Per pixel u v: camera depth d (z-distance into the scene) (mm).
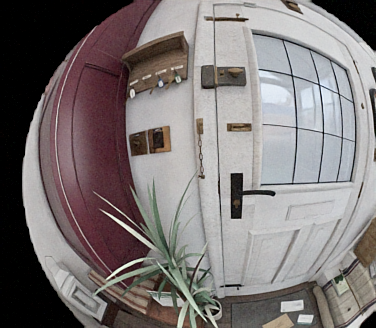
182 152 380
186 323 302
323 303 398
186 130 356
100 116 216
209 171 386
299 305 527
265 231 476
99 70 123
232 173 397
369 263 277
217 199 420
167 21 156
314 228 471
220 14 158
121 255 291
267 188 407
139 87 282
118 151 327
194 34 216
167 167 397
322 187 397
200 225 475
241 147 372
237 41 234
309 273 674
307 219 463
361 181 390
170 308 377
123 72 229
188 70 283
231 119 344
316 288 587
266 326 425
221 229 507
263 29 187
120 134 322
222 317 567
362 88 200
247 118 341
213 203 424
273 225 471
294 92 311
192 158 386
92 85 131
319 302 440
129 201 389
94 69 100
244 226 473
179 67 265
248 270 613
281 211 447
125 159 365
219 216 457
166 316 319
